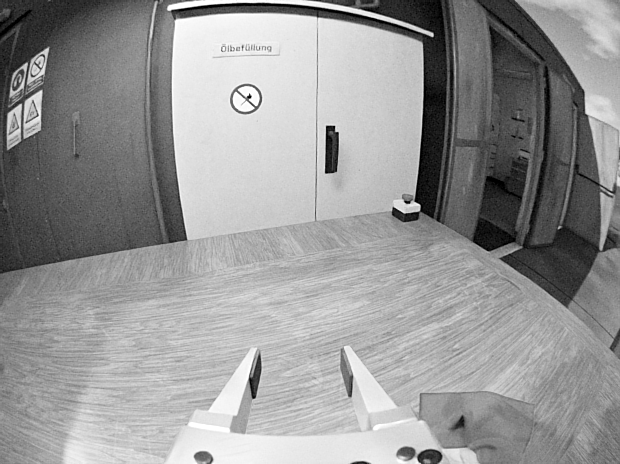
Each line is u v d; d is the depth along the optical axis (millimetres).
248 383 118
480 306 466
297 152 830
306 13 632
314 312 479
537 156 1961
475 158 1331
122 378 299
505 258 2155
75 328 363
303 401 312
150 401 277
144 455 193
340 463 56
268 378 346
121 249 1033
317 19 657
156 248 681
